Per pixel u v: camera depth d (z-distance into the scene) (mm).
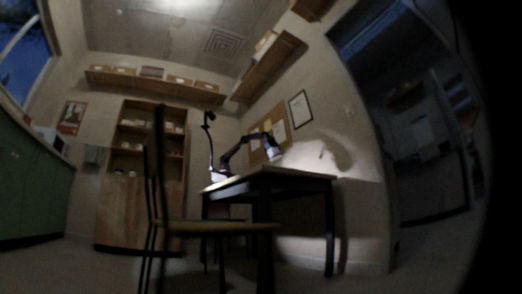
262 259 710
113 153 1969
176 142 2306
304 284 787
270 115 1990
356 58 2048
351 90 949
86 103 2073
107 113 2143
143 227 1567
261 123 2164
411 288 213
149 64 2631
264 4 1653
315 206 1210
